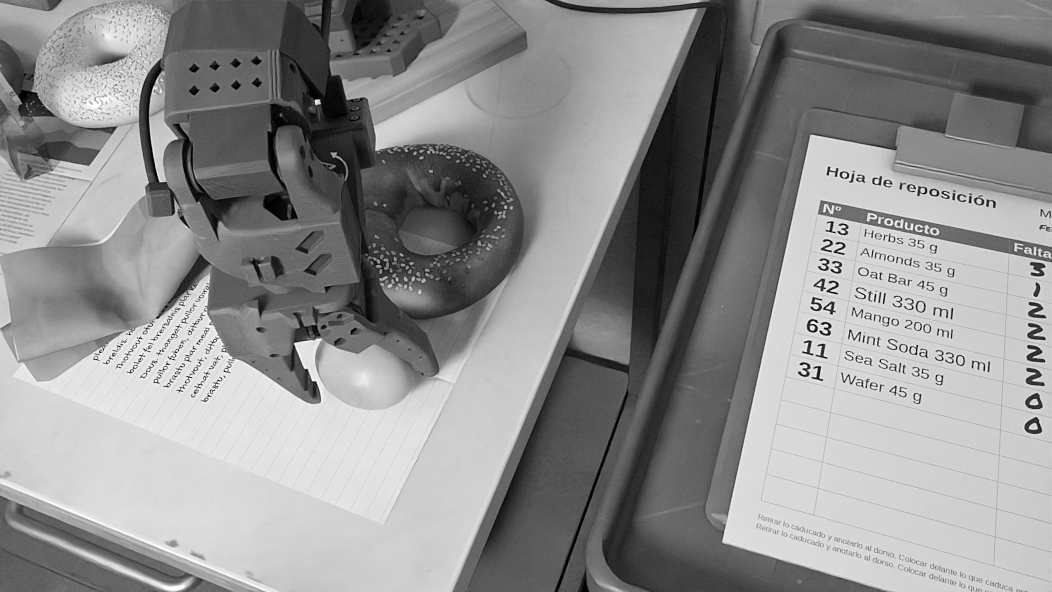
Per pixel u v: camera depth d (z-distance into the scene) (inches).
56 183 23.49
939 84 25.70
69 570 46.47
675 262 43.05
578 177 22.54
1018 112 23.52
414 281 19.56
